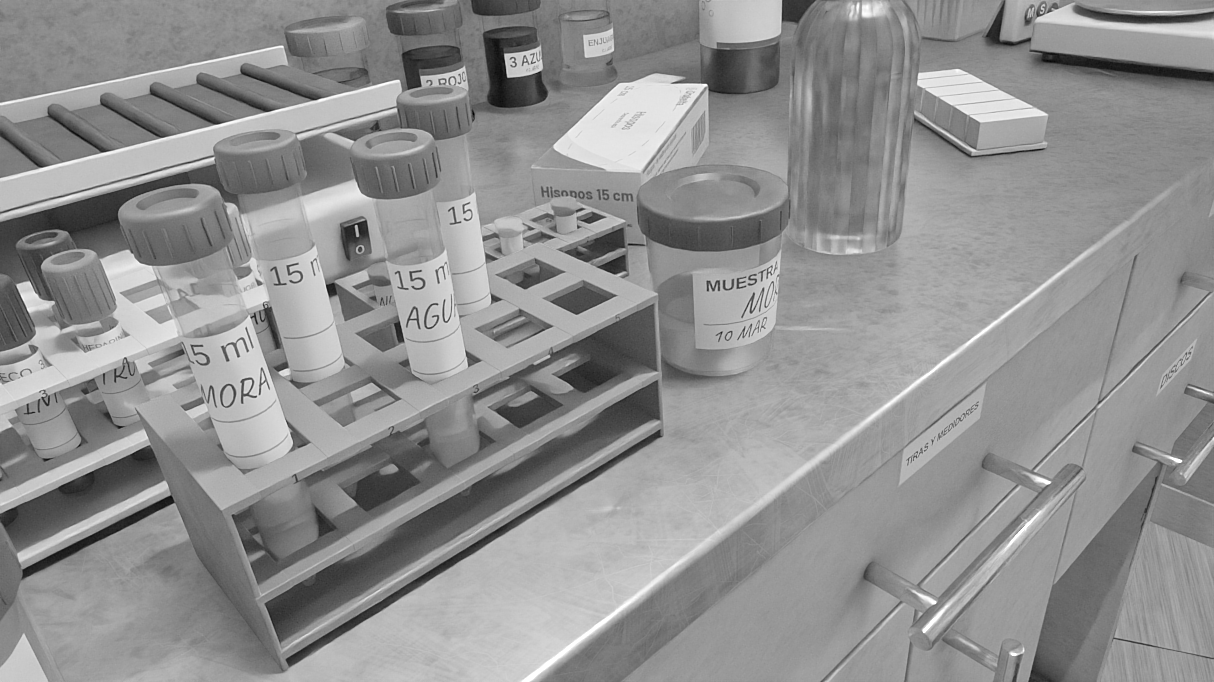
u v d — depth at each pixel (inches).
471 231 11.49
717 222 12.85
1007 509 21.17
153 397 12.81
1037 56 29.86
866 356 14.70
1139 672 50.68
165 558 11.61
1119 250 18.66
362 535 10.04
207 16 23.32
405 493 10.62
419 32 24.39
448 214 11.25
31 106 17.88
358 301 15.14
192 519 10.48
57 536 11.64
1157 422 29.36
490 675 9.70
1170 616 53.88
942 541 18.75
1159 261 22.96
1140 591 55.65
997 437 18.93
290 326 10.35
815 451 12.66
